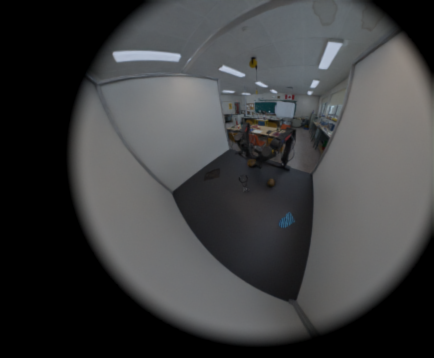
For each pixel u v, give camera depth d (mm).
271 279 159
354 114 253
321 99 4267
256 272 191
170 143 482
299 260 222
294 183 693
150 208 170
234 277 156
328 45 496
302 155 2433
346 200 218
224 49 901
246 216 465
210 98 691
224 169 861
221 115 916
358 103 214
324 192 423
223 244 303
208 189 629
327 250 163
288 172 818
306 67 1498
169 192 494
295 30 448
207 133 819
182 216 386
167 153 473
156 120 334
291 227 389
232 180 735
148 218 125
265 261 239
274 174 801
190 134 638
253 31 543
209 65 1366
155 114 314
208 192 603
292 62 1405
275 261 236
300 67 1579
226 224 408
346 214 185
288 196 587
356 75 179
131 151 211
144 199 166
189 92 480
